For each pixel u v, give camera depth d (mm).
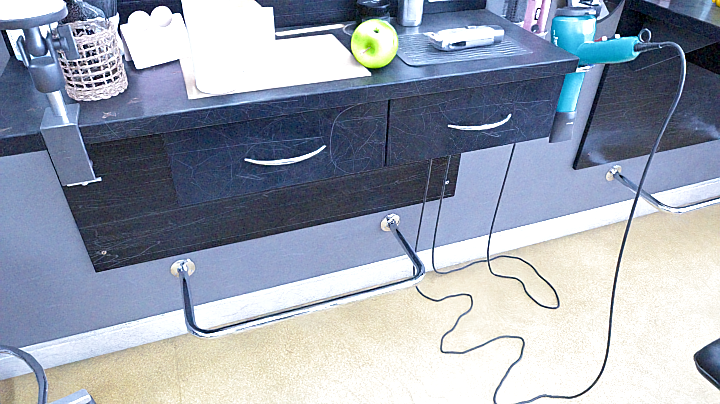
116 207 1153
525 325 1509
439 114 930
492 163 1520
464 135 981
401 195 1441
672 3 1268
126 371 1358
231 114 765
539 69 923
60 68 673
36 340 1310
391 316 1530
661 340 1470
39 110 730
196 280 1382
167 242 1256
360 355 1415
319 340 1454
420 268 1337
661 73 1526
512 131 1019
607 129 1586
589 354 1428
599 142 1609
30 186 1073
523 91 969
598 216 1851
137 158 1103
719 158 1941
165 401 1289
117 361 1382
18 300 1222
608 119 1561
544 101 1003
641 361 1410
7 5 577
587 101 1510
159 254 1268
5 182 1049
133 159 1101
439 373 1372
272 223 1337
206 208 1239
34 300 1238
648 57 1393
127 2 923
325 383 1341
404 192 1438
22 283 1200
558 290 1627
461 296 1600
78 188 1095
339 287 1579
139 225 1201
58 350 1336
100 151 1065
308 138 863
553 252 1774
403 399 1307
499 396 1318
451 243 1668
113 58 748
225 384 1333
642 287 1643
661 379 1364
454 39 913
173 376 1349
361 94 824
